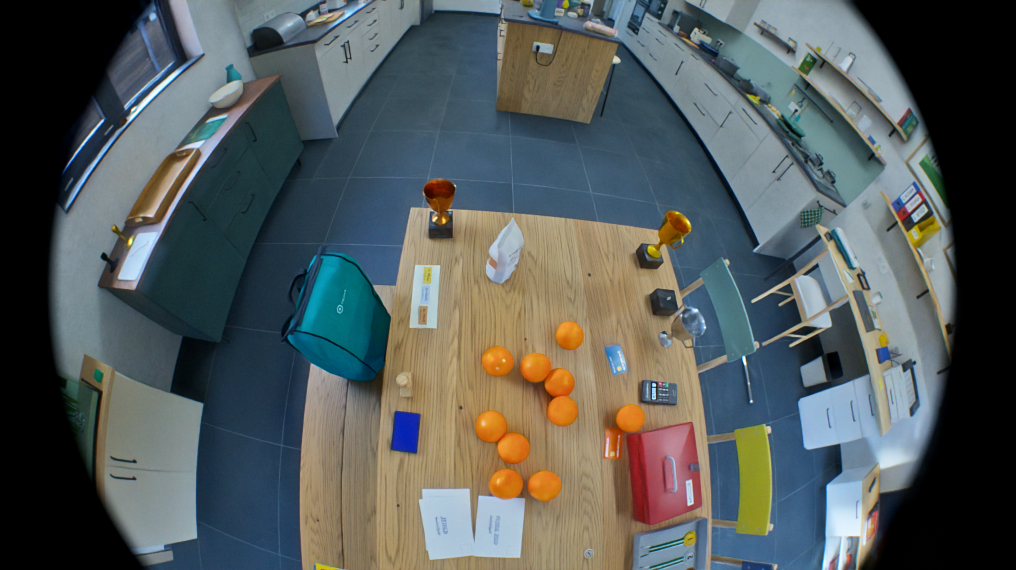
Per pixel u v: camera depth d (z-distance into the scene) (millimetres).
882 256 1207
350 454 887
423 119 2456
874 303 1258
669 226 839
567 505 652
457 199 2039
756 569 529
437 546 567
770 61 2030
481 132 2437
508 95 2496
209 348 1326
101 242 610
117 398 539
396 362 773
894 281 1094
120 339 749
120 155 627
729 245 2246
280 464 1148
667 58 3258
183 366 1231
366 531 769
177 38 751
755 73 2313
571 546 599
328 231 1802
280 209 1841
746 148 2235
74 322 446
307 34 1514
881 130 995
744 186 2334
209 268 1144
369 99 2575
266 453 1155
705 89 2662
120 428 518
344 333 740
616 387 813
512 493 599
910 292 931
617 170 2437
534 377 745
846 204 1544
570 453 717
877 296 1223
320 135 2199
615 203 2230
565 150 2460
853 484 960
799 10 1327
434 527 590
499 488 601
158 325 1047
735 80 2306
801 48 1549
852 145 1350
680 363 869
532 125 2584
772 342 1847
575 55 2108
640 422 703
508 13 1924
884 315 1186
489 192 2104
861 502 819
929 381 654
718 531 1191
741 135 2270
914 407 671
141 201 814
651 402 786
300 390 1344
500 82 2373
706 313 1878
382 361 954
